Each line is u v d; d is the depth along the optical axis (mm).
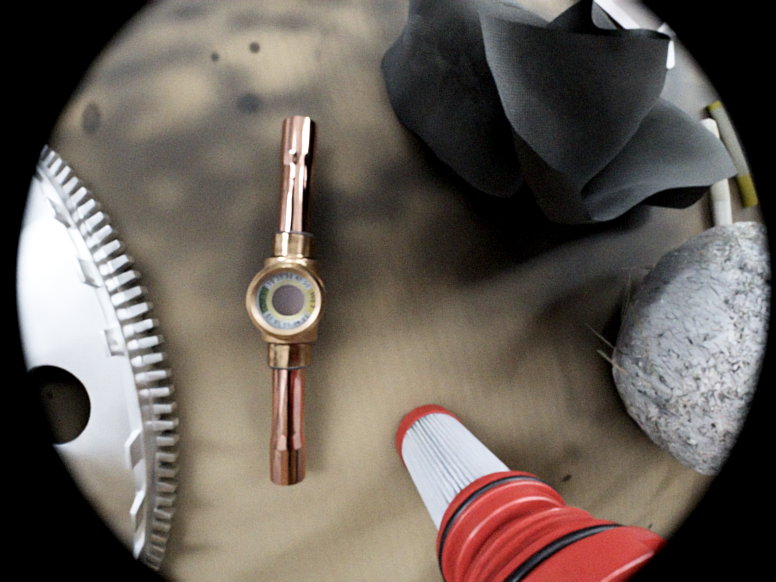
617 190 120
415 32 113
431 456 116
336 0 149
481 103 115
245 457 136
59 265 103
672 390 109
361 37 151
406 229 153
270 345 122
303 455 125
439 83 115
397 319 151
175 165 133
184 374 132
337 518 143
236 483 135
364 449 147
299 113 144
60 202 105
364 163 150
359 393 147
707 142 109
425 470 111
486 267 161
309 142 126
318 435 143
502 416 161
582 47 86
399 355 151
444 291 156
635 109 99
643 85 93
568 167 118
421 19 109
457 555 72
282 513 138
